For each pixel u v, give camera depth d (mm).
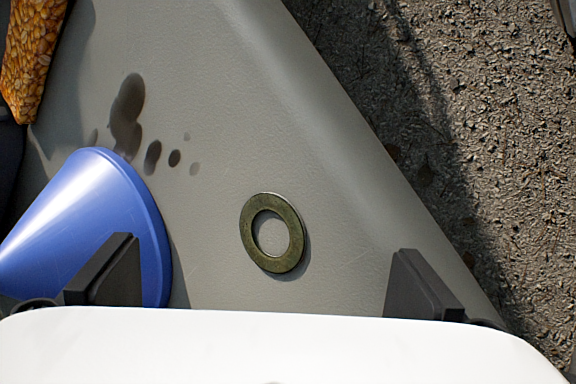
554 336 816
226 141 185
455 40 796
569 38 681
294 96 162
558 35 690
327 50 958
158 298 232
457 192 867
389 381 58
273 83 164
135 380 54
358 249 159
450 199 879
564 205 755
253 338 65
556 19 622
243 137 179
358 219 156
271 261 184
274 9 179
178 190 212
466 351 67
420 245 154
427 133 874
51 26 234
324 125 160
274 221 180
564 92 708
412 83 867
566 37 683
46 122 278
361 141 166
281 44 167
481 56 778
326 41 954
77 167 230
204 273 216
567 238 764
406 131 898
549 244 786
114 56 217
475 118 813
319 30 954
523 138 771
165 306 241
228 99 178
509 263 840
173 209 218
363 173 157
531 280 822
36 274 205
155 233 220
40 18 230
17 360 55
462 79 809
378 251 154
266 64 164
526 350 69
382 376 59
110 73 222
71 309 68
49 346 59
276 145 170
